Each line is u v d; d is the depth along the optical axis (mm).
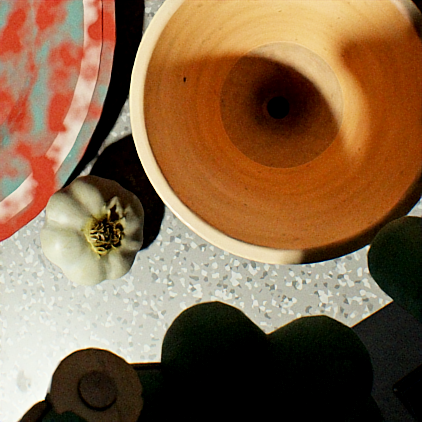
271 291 237
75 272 228
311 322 94
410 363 747
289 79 231
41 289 265
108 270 231
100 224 230
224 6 183
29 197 255
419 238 113
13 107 279
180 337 96
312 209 167
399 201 144
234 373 89
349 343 89
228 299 241
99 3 261
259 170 197
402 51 159
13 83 281
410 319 759
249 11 189
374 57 173
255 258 152
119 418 85
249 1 184
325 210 164
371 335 770
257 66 222
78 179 239
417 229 116
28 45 283
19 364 262
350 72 190
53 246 226
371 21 167
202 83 198
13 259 272
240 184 184
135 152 264
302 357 88
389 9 156
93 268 227
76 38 263
